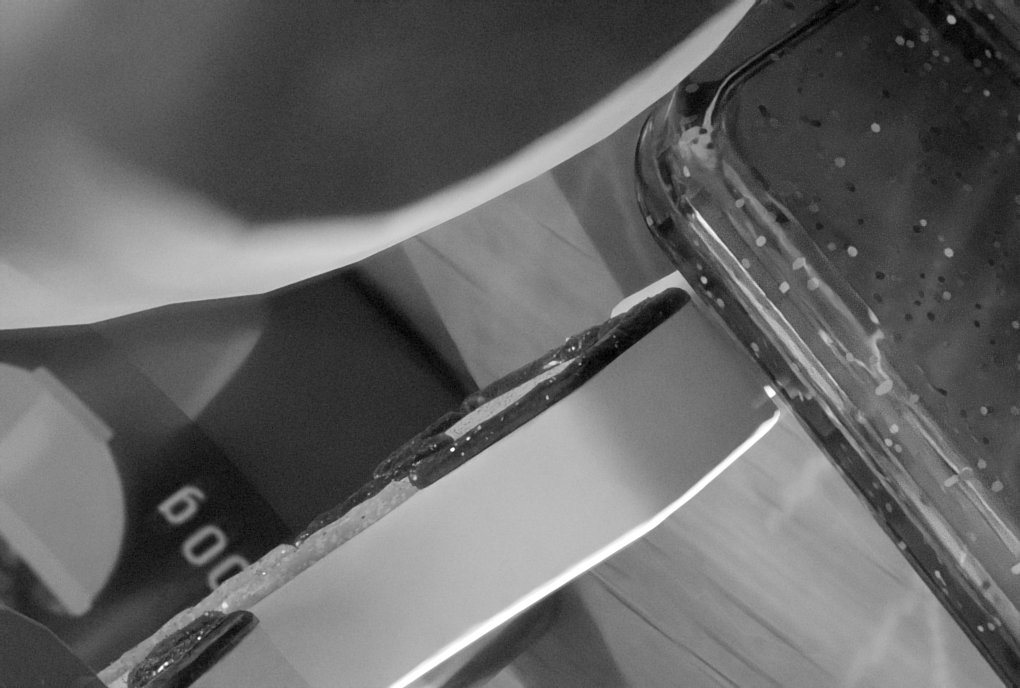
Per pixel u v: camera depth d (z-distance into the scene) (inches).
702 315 5.97
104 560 7.45
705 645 8.03
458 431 6.69
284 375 8.06
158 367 7.99
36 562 7.40
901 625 6.96
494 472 5.75
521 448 5.72
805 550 7.16
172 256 3.49
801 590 7.31
